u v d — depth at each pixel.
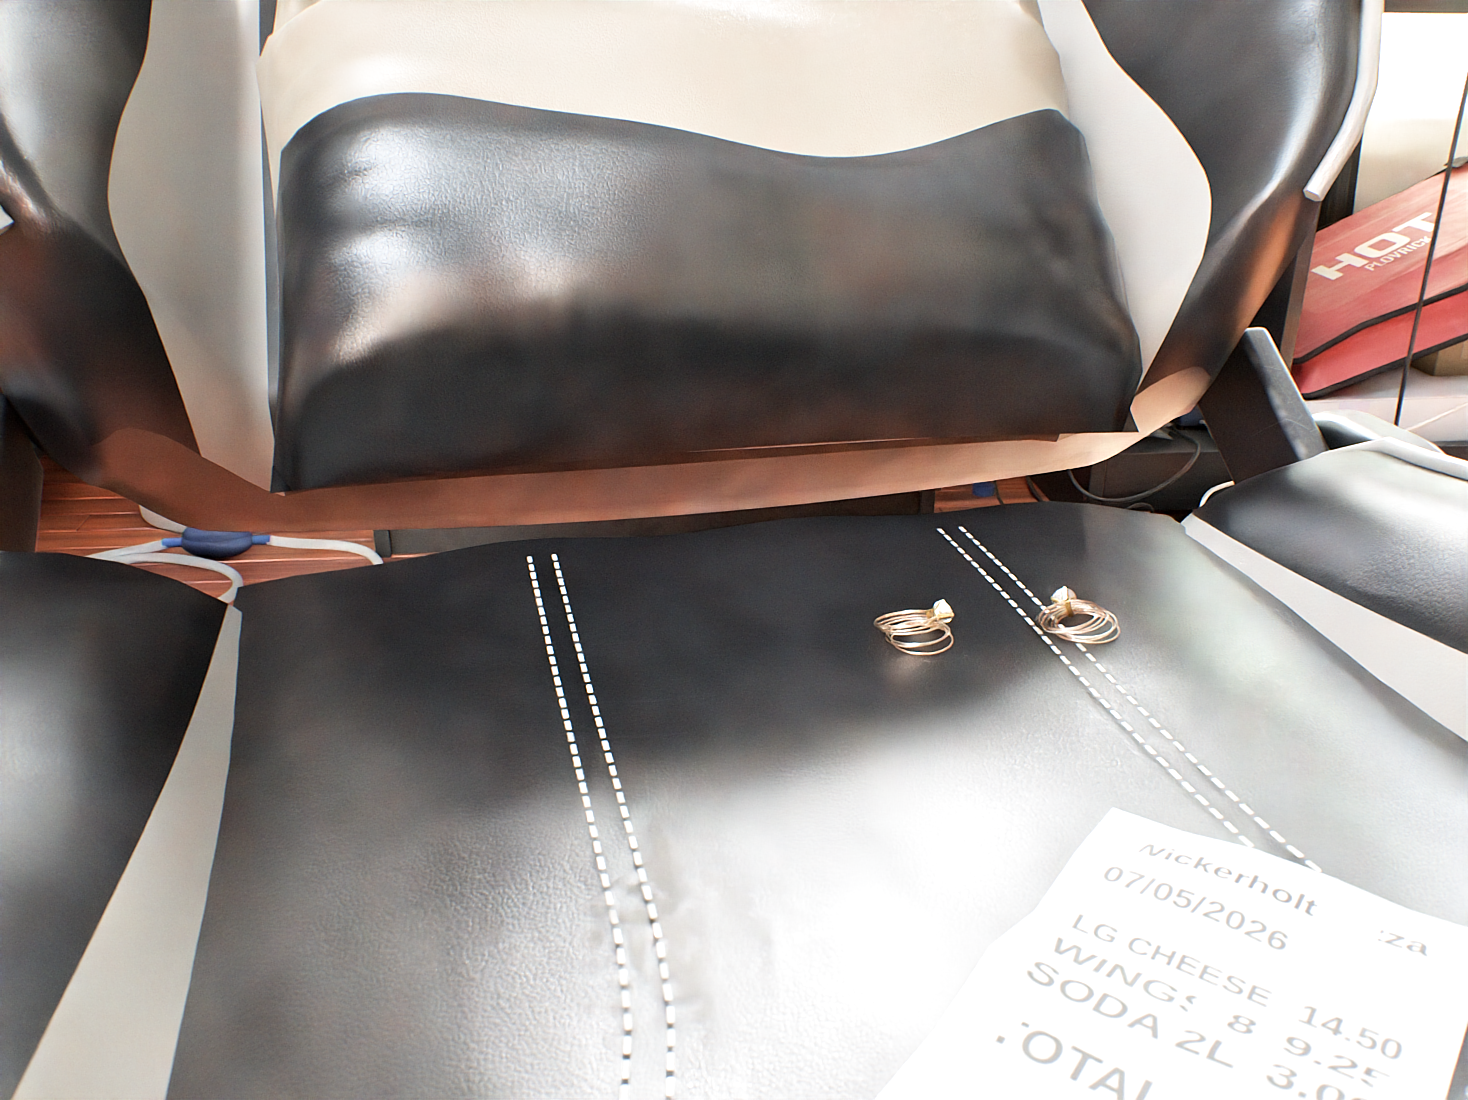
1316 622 0.417
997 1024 0.241
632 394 0.429
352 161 0.406
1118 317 0.461
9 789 0.258
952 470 0.581
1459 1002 0.247
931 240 0.425
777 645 0.387
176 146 0.480
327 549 1.618
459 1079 0.233
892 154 0.433
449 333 0.399
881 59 0.441
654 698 0.361
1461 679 0.365
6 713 0.285
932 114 0.438
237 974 0.263
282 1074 0.238
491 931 0.270
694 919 0.275
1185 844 0.291
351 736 0.342
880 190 0.422
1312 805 0.315
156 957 0.257
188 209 0.475
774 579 0.429
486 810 0.309
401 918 0.275
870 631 0.397
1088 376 0.469
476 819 0.306
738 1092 0.233
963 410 0.471
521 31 0.423
